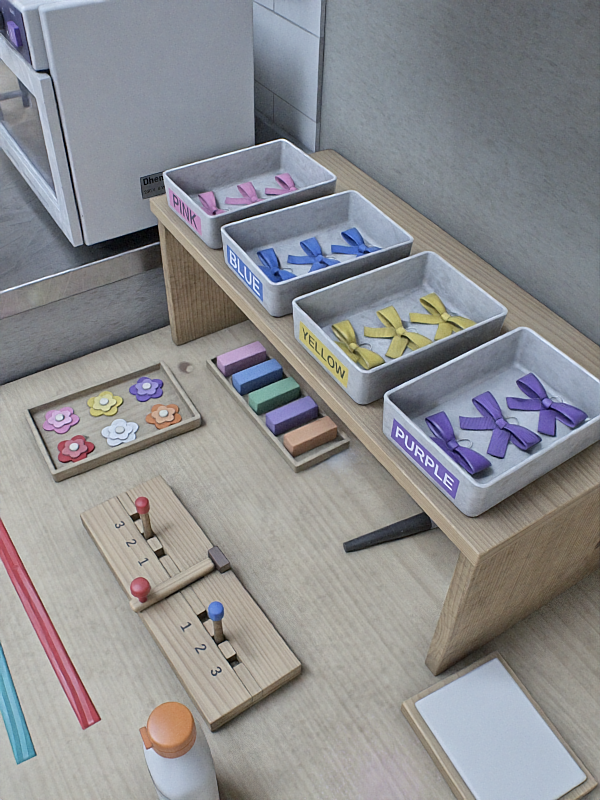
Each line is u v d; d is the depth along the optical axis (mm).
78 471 790
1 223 913
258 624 655
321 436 815
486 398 584
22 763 585
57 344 903
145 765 588
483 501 506
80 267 853
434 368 570
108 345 948
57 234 898
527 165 656
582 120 589
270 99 977
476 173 714
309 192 760
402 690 638
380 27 751
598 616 692
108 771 584
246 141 880
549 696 637
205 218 717
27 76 745
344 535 749
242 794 575
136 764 588
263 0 902
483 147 693
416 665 654
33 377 896
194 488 785
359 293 663
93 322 913
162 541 713
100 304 902
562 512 541
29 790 571
